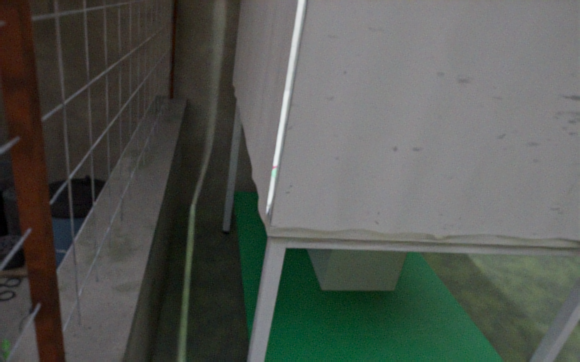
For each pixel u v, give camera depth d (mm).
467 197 713
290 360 1025
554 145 702
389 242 756
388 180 673
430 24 570
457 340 1184
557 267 2110
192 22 1721
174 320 1373
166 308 1417
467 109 638
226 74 1841
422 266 1516
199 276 1601
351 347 1096
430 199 705
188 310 1425
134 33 1703
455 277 1876
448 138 657
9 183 1696
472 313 1655
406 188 678
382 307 1267
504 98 637
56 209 1252
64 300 636
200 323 1379
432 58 588
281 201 653
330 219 681
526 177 725
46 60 1694
